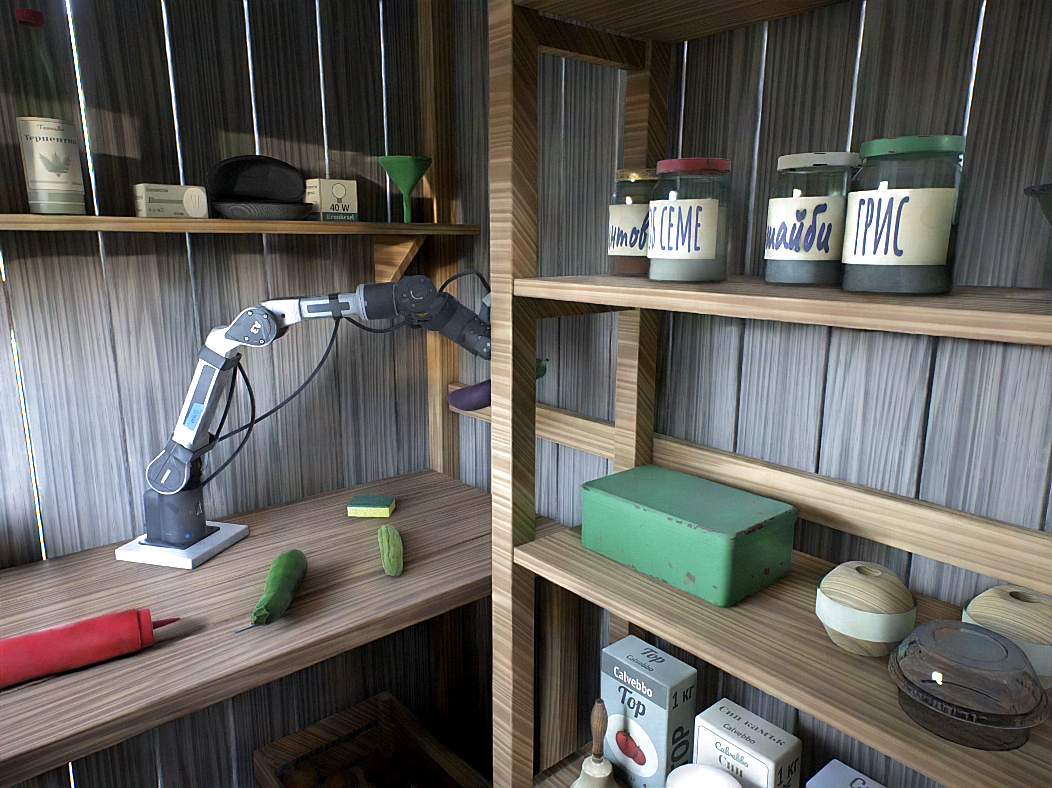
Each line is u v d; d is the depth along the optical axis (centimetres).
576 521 142.2
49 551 123.2
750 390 109.4
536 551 102.2
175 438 120.5
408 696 177.2
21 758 78.2
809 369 102.0
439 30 148.1
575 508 141.9
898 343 92.7
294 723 158.3
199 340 132.9
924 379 91.0
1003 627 71.4
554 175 134.0
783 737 98.8
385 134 150.3
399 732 165.0
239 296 136.0
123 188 121.5
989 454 86.8
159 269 126.8
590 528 101.7
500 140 93.5
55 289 117.7
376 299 116.7
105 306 122.4
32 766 79.0
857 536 100.1
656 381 122.4
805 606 87.7
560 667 134.5
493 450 103.5
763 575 90.8
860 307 62.4
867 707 69.4
